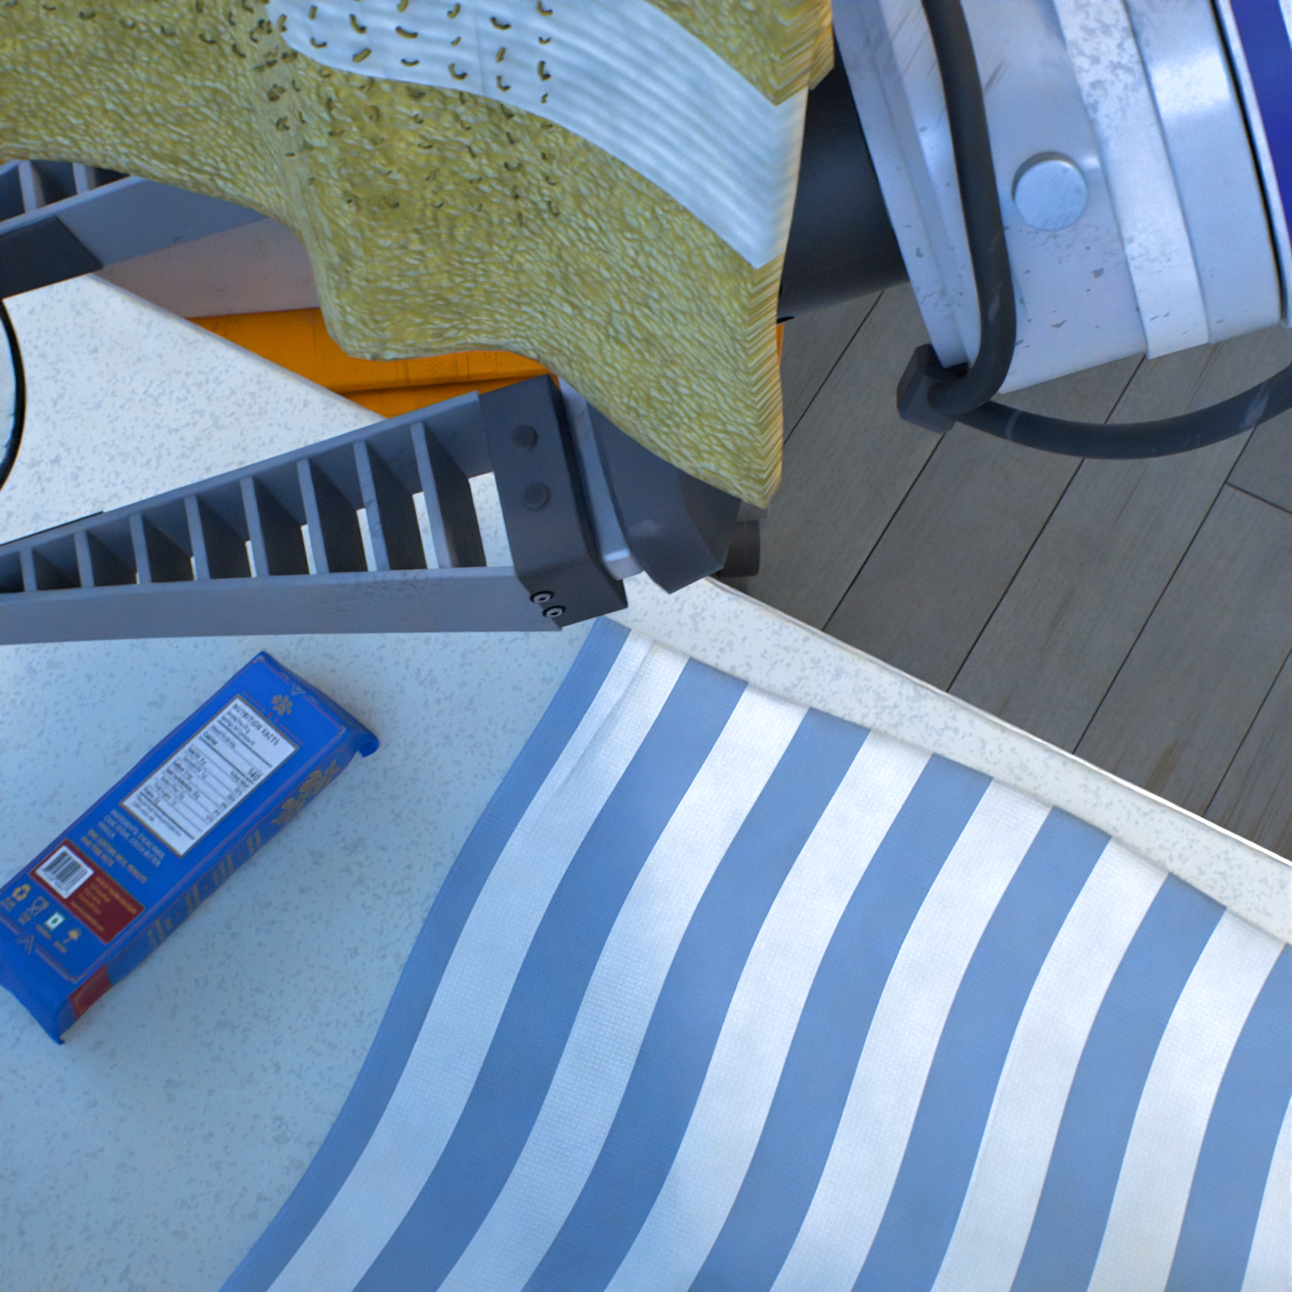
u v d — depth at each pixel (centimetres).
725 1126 74.9
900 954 77.2
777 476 38.6
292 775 77.2
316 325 168.8
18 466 84.2
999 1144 74.8
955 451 191.5
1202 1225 73.9
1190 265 47.0
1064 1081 75.6
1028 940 77.5
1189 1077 75.7
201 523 50.3
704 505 48.6
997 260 45.3
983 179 44.6
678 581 49.8
